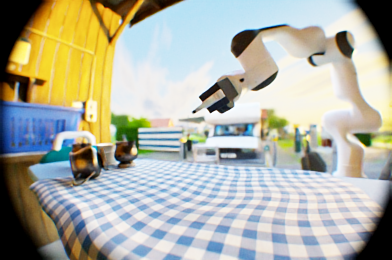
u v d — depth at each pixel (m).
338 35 0.367
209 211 0.182
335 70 0.469
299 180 0.267
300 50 0.404
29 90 0.704
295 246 0.102
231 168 0.407
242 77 0.396
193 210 0.186
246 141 5.045
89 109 1.199
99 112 1.344
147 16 1.771
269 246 0.108
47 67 0.860
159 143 7.165
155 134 7.270
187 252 0.109
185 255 0.105
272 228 0.134
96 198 0.204
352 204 0.142
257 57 0.357
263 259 0.094
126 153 0.416
